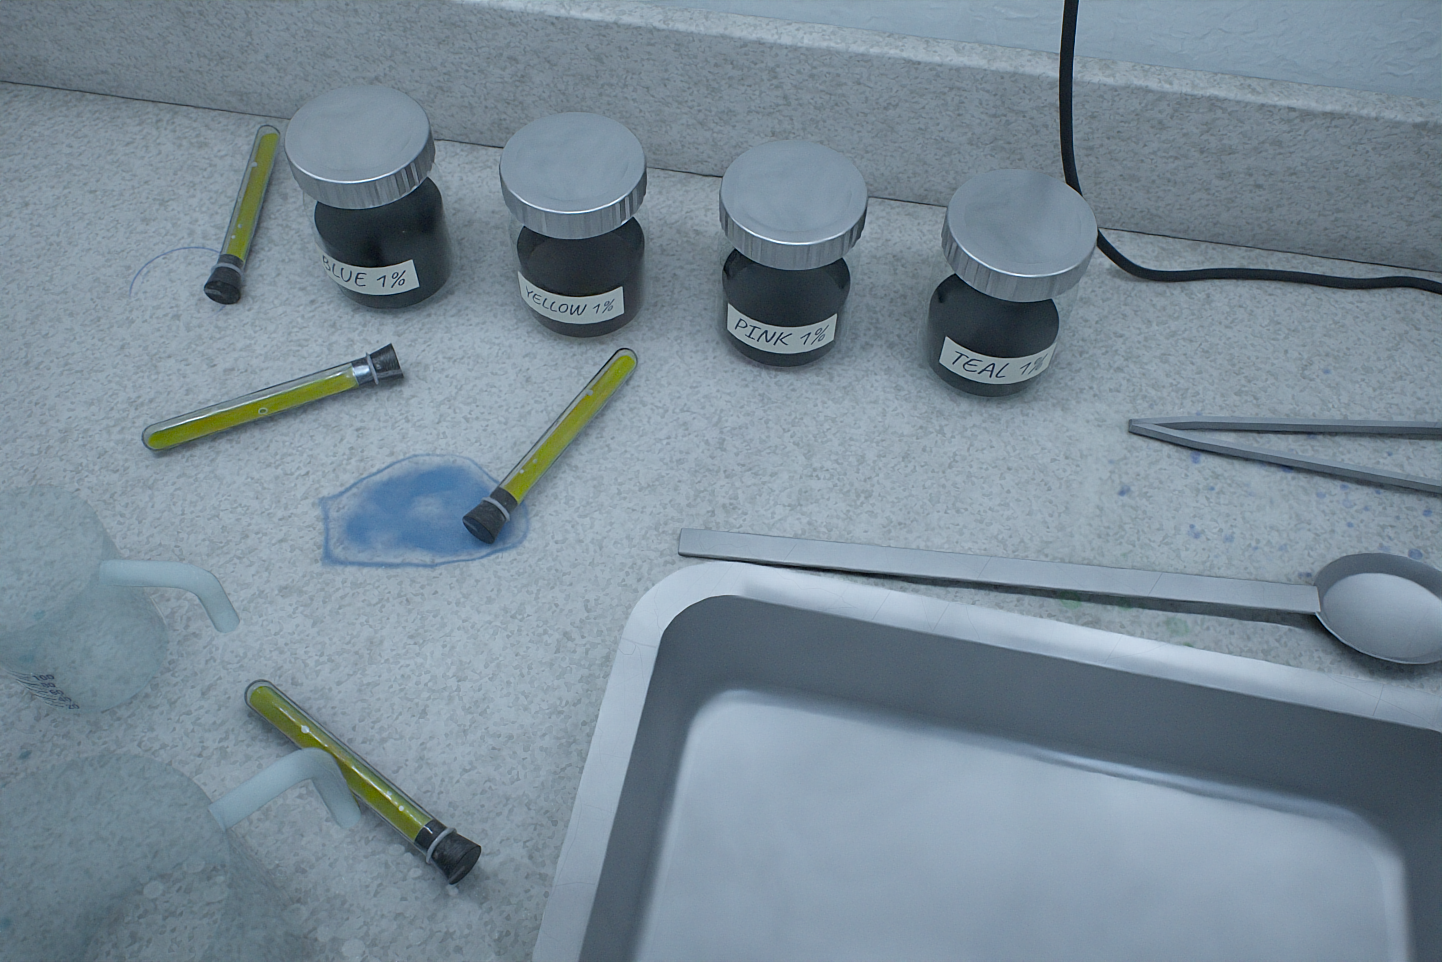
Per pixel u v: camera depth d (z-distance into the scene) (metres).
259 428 0.634
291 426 0.635
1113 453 0.633
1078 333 0.674
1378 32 0.620
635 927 0.496
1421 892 0.502
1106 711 0.519
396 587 0.587
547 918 0.444
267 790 0.534
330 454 0.626
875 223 0.715
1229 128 0.644
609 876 0.462
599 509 0.611
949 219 0.585
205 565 0.592
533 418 0.640
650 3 0.661
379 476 0.620
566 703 0.557
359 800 0.533
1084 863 0.517
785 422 0.640
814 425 0.640
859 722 0.549
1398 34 0.619
